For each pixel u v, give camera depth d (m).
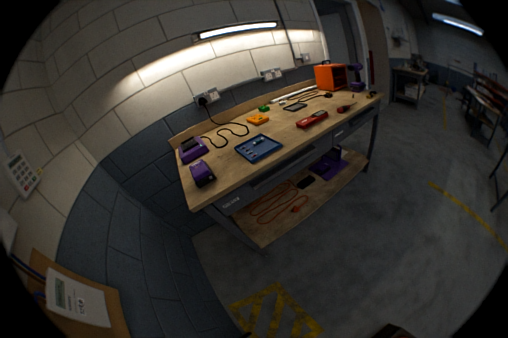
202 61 0.698
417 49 2.749
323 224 1.129
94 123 0.524
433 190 0.882
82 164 0.470
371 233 0.917
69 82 0.292
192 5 0.434
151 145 0.797
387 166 1.331
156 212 1.022
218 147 0.713
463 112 1.359
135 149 0.748
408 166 1.215
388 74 1.910
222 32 0.601
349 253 0.870
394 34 1.434
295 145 0.568
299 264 0.931
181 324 0.342
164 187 0.975
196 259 1.087
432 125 1.508
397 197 1.038
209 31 0.580
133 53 0.462
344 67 0.900
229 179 0.519
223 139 0.777
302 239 1.085
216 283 0.929
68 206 0.279
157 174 0.903
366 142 1.715
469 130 0.997
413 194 0.976
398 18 1.240
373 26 1.348
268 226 1.061
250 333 0.533
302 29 0.827
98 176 0.582
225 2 0.497
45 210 0.148
